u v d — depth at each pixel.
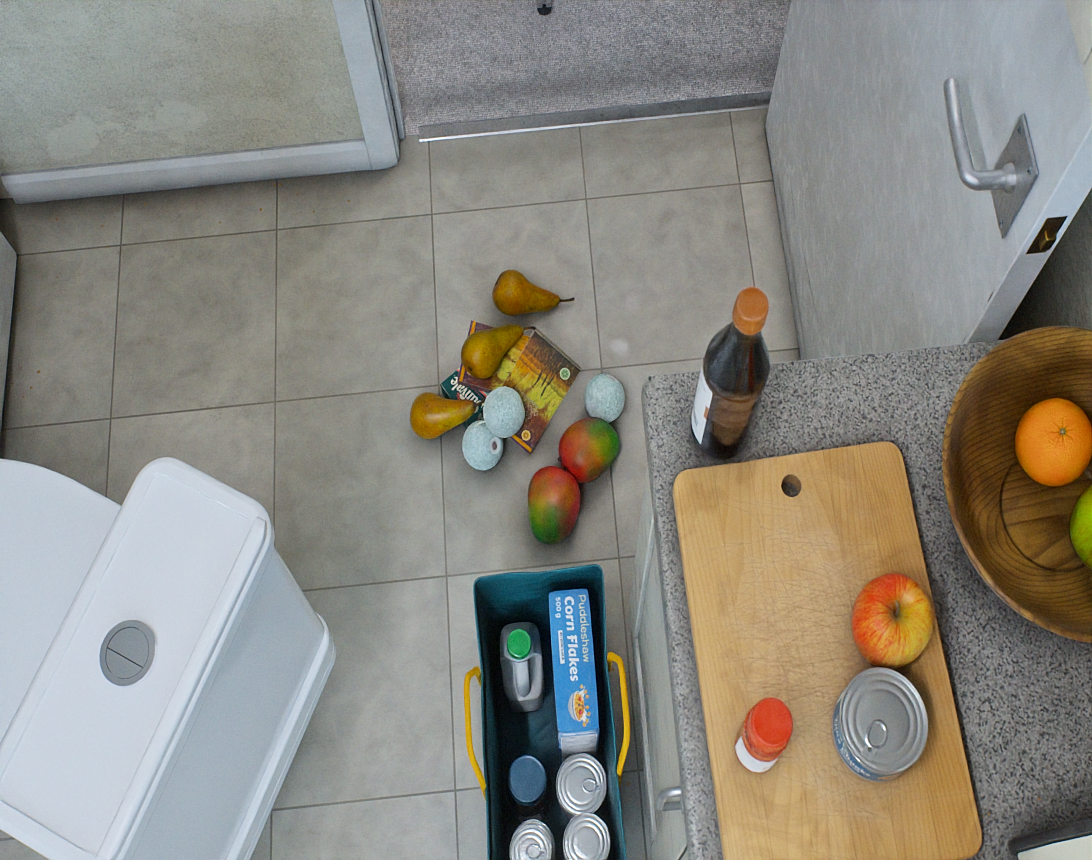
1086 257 1.459
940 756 1.119
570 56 2.533
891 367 1.275
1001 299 1.329
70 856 1.234
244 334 2.325
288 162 2.402
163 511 1.363
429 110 2.493
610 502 2.198
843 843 1.095
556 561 2.162
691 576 1.181
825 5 1.930
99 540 1.721
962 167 1.243
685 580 1.188
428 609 2.137
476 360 2.156
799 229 2.216
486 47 2.544
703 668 1.151
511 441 2.241
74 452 2.249
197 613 1.323
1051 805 1.122
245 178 2.432
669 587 1.200
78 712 1.289
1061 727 1.146
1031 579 1.173
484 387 2.214
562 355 2.154
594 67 2.522
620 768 1.688
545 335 2.314
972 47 1.332
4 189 2.414
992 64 1.281
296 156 2.388
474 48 2.544
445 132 2.469
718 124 2.468
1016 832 1.115
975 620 1.182
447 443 2.242
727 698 1.141
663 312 2.326
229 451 2.244
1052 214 1.189
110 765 1.269
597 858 1.778
